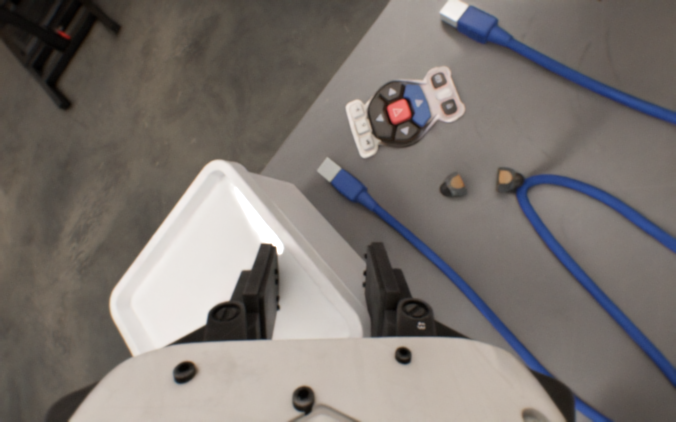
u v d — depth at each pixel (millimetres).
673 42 182
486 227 200
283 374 72
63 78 1559
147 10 1430
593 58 194
